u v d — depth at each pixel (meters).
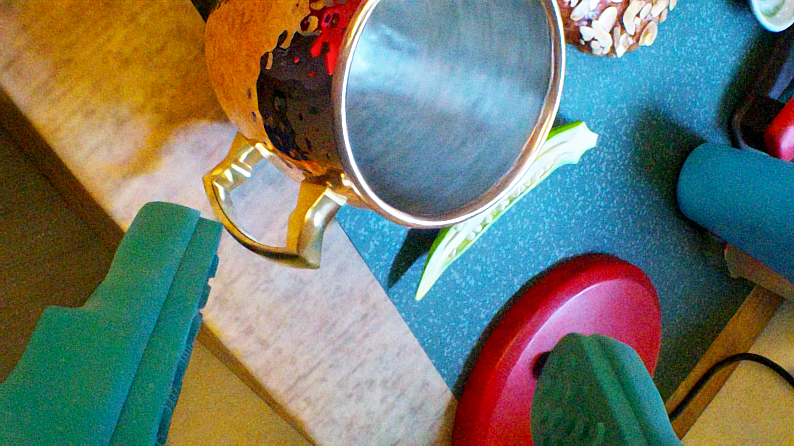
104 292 0.089
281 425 0.883
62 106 0.286
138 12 0.289
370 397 0.436
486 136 0.308
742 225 0.490
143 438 0.071
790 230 0.456
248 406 0.918
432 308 0.438
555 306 0.472
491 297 0.462
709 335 0.642
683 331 0.611
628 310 0.516
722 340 0.661
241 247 0.356
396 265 0.412
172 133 0.317
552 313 0.472
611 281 0.494
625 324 0.519
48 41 0.273
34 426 0.066
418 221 0.267
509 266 0.462
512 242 0.456
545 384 0.126
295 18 0.241
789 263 0.470
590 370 0.114
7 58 0.266
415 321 0.434
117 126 0.302
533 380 0.482
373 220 0.392
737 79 0.536
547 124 0.285
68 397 0.071
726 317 0.649
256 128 0.269
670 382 0.629
